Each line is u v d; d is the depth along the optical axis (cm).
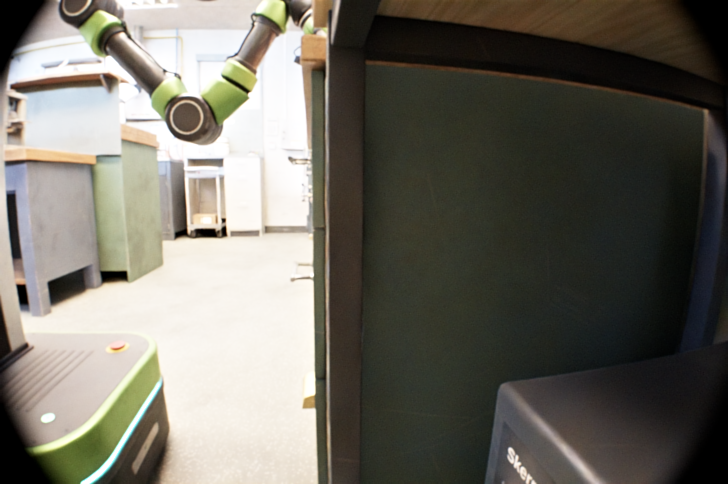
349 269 34.0
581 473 15.8
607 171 44.7
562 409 20.7
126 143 200.9
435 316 43.9
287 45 409.5
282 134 415.3
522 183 43.0
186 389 100.6
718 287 43.0
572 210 44.7
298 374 112.1
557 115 42.3
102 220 199.1
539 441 19.2
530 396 22.3
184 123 68.4
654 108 44.5
